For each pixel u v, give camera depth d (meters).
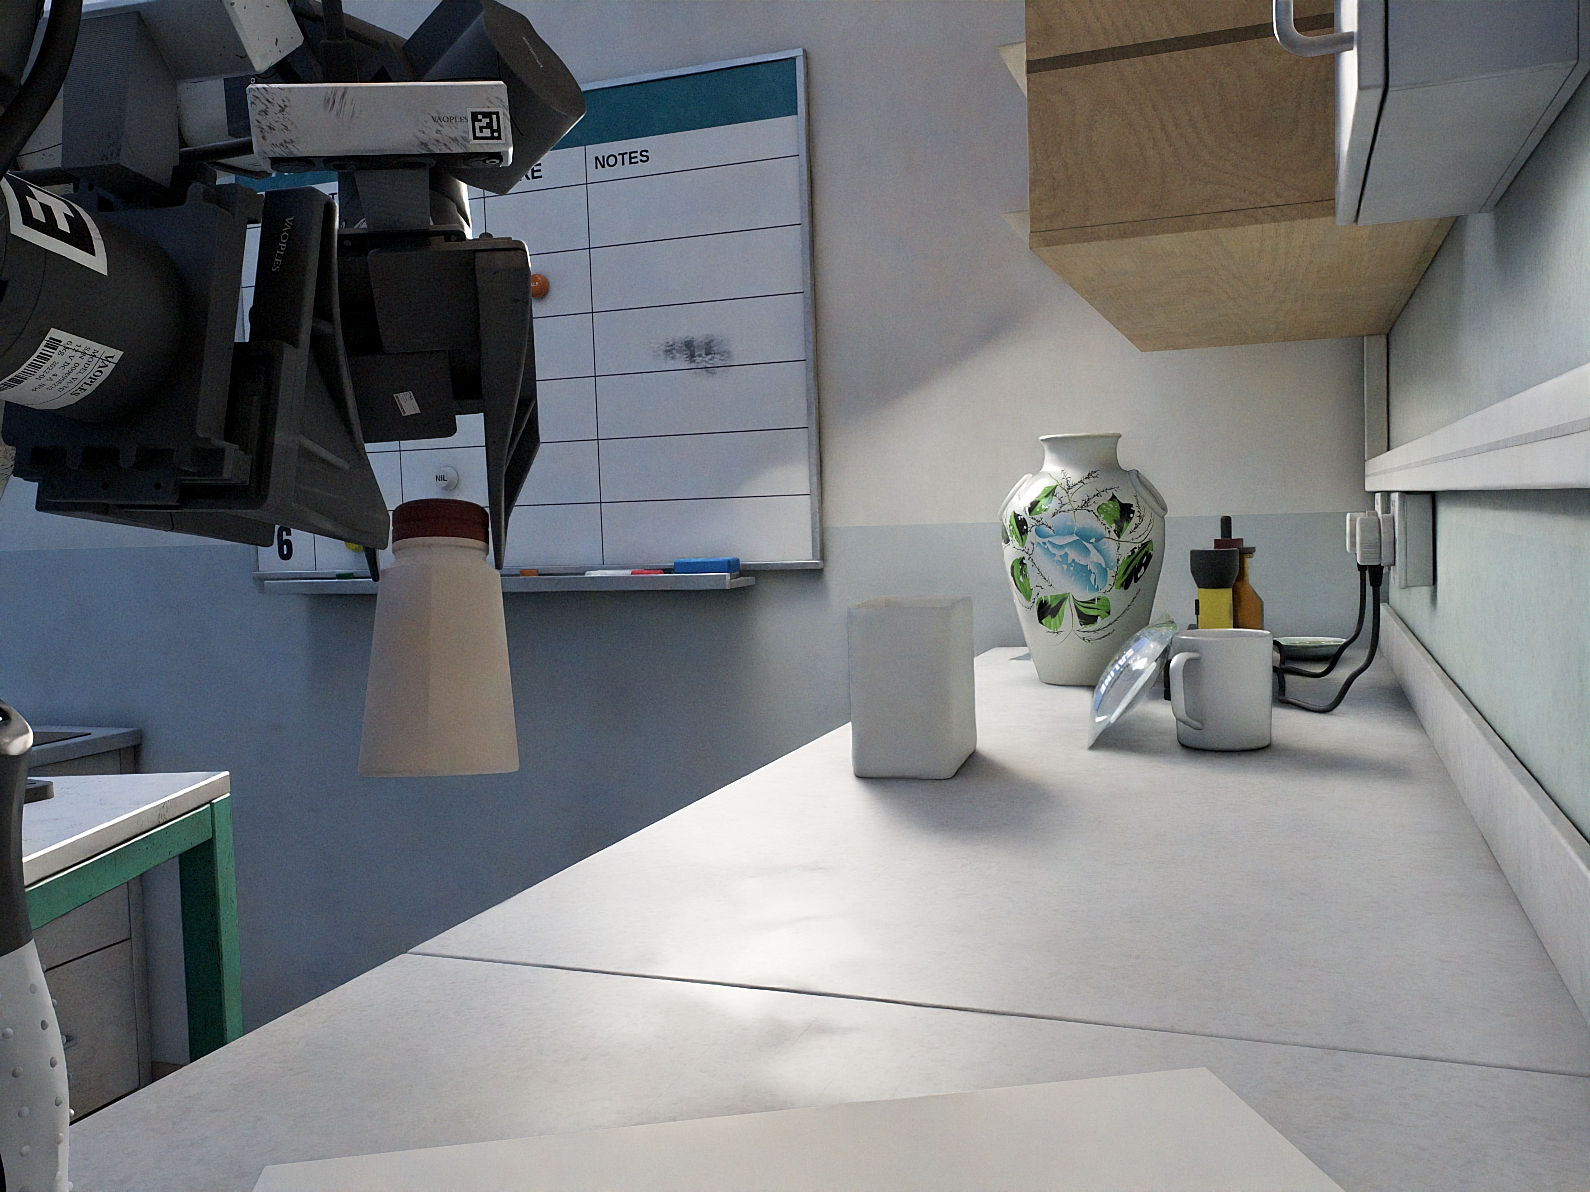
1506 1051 0.488
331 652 2.332
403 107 0.480
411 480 2.232
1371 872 0.720
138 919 2.512
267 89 0.470
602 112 2.063
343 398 0.431
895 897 0.702
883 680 1.008
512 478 0.574
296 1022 0.556
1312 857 0.753
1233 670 1.058
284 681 2.372
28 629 2.581
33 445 0.393
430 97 0.482
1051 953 0.607
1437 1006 0.531
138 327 0.364
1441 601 1.104
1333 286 1.254
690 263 2.028
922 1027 0.526
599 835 2.166
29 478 0.403
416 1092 0.483
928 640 0.994
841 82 1.941
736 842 0.830
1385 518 1.181
